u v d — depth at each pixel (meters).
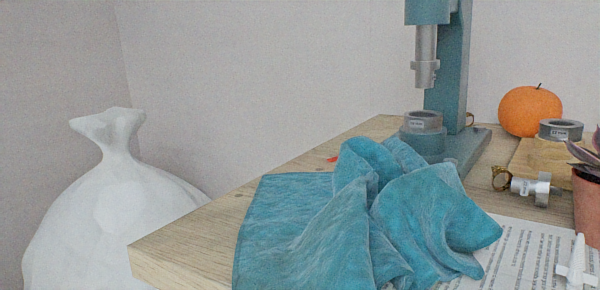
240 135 0.942
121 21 1.065
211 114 0.976
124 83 1.115
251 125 0.915
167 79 1.029
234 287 0.260
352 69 0.739
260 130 0.904
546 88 0.583
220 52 0.905
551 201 0.362
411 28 0.662
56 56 0.964
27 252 0.730
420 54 0.425
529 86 0.535
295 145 0.861
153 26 1.003
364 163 0.334
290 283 0.256
